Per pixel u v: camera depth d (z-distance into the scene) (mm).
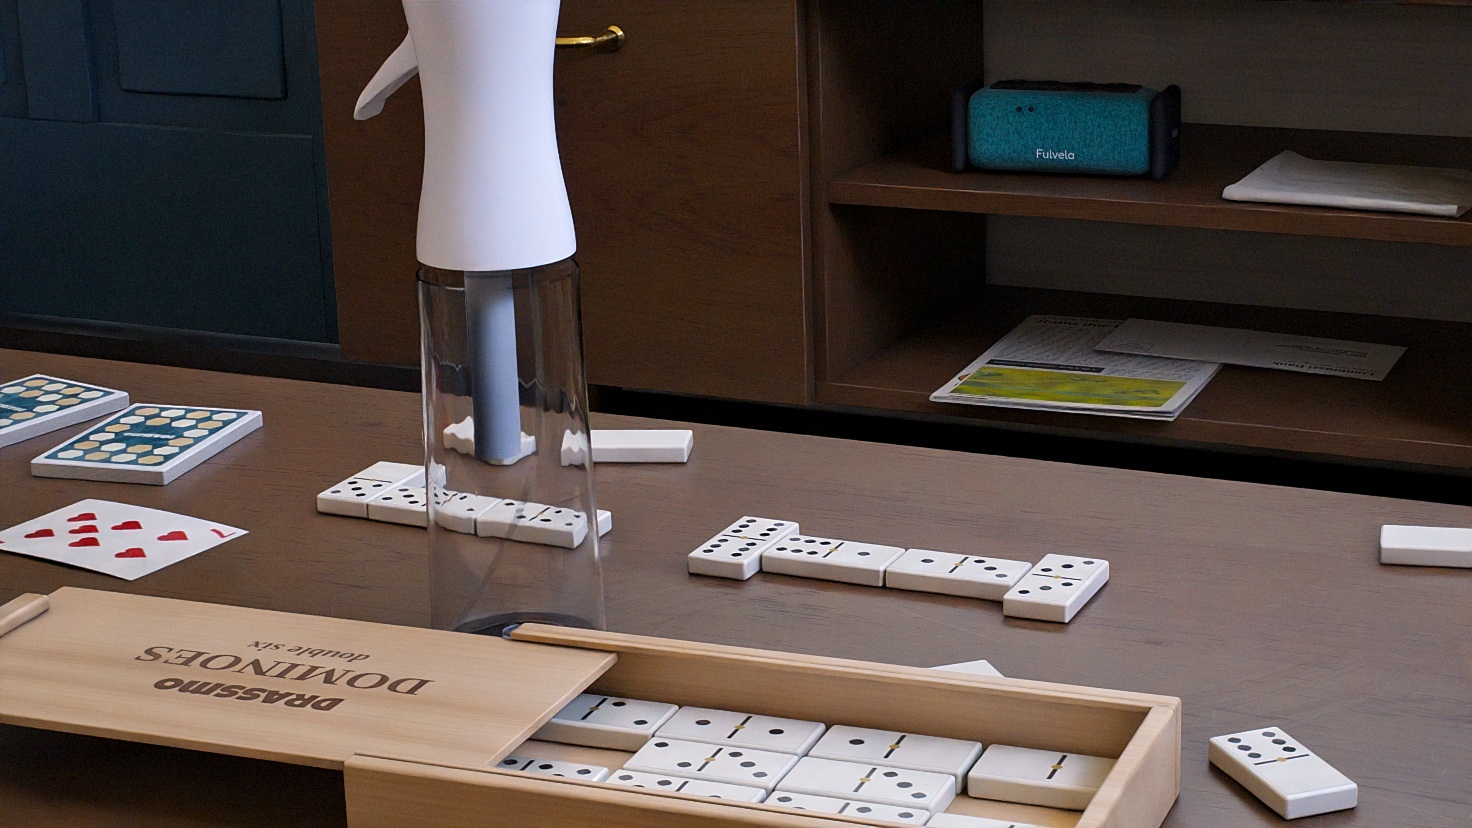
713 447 1175
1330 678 907
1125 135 2205
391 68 904
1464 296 2445
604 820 762
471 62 883
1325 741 858
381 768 785
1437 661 918
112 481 1155
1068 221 2589
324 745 810
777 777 815
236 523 1098
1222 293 2542
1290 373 2281
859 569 1004
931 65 2437
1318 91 2453
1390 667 914
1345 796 807
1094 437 2622
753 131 2245
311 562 1050
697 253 2298
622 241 2326
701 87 2255
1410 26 2403
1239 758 828
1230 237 2524
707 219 2285
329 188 2442
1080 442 2618
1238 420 2159
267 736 818
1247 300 2533
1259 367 2302
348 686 853
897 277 2412
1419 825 798
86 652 889
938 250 2493
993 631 958
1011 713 831
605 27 2279
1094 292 2563
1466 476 2475
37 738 894
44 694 855
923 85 2425
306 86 2937
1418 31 2401
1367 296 2483
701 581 1016
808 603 990
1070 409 2198
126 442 1186
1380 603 971
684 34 2249
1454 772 833
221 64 2968
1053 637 950
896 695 844
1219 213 2120
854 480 1125
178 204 3037
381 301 2450
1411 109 2422
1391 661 919
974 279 2581
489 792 773
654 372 2347
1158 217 2142
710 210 2282
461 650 880
